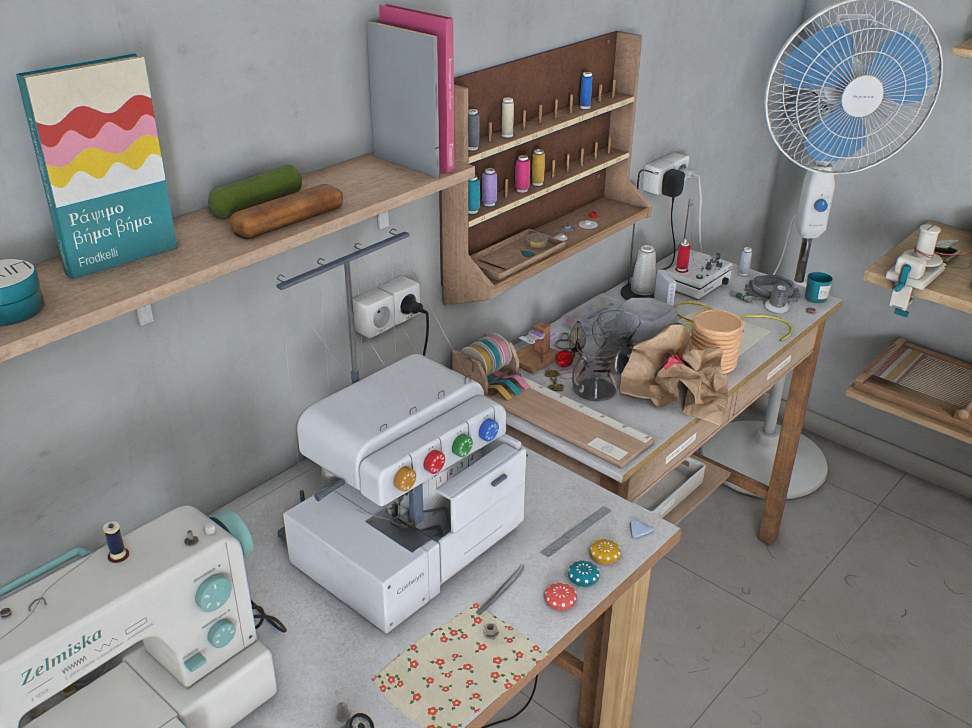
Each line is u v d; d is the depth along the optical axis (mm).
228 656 1220
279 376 1609
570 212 2072
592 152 2055
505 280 1782
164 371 1429
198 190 1360
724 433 3023
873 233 2697
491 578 1478
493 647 1360
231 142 1373
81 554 1109
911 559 2589
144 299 1158
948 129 2457
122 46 1202
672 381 1844
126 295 1147
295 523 1428
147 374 1408
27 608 1038
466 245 1758
